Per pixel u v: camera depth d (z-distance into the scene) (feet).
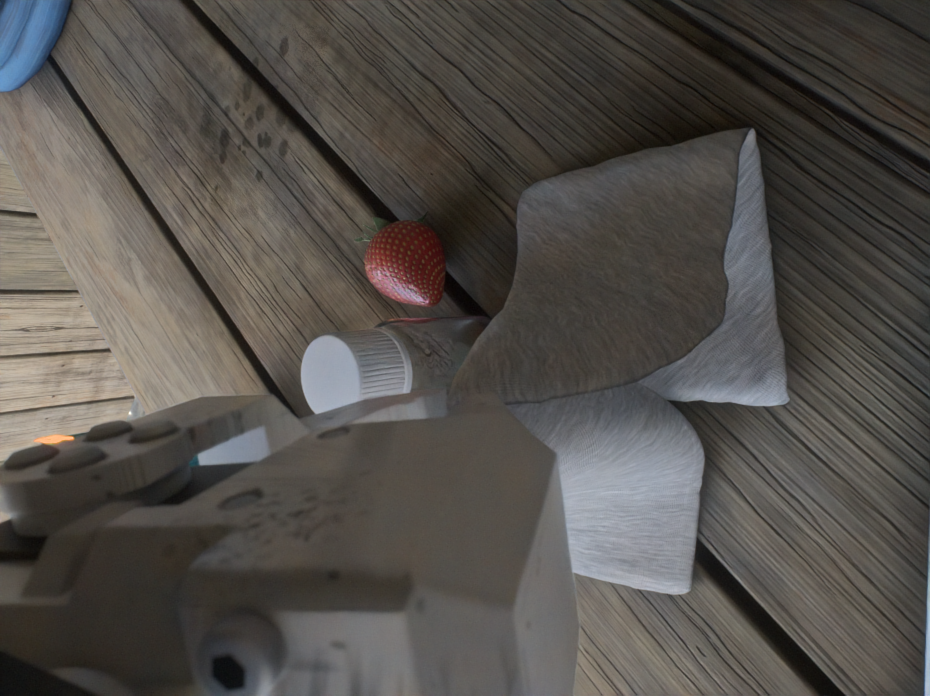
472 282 0.897
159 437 0.249
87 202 1.658
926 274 0.576
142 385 1.540
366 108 1.002
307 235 1.114
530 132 0.821
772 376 0.629
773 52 0.640
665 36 0.706
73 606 0.176
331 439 0.250
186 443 0.253
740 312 0.663
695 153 0.641
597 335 0.501
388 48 0.964
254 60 1.172
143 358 1.527
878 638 0.620
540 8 0.799
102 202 1.604
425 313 0.956
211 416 0.276
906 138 0.578
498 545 0.165
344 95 1.031
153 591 0.171
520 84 0.825
